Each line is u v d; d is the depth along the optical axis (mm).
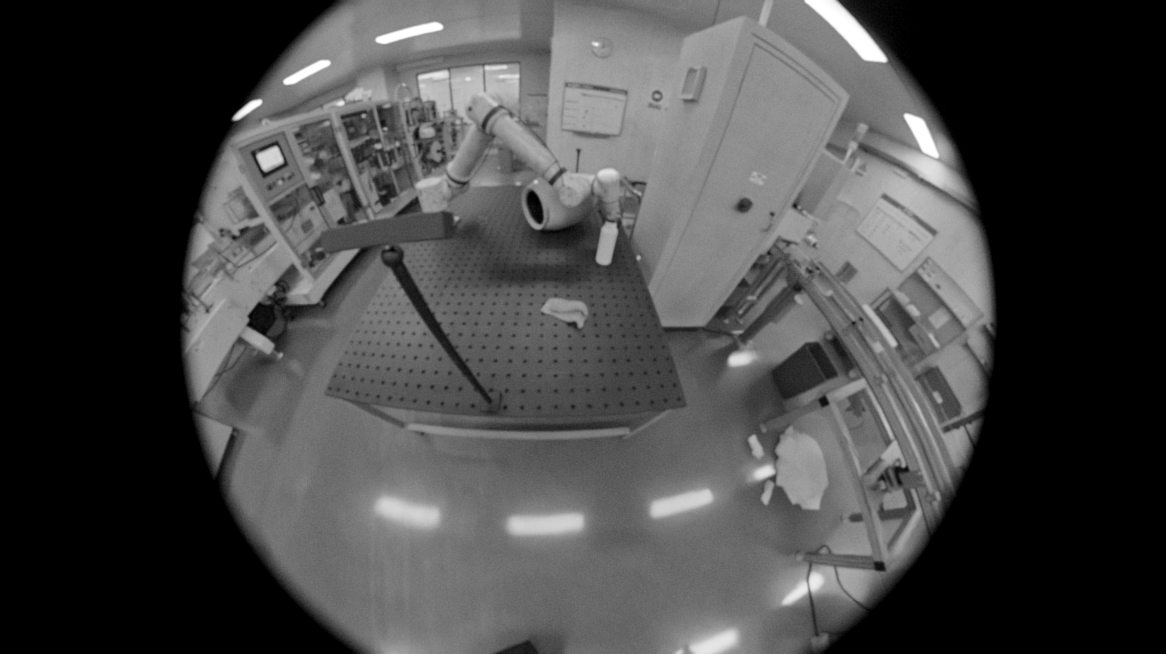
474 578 642
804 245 3649
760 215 947
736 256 1173
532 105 4665
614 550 822
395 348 651
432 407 556
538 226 1140
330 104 3678
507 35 2405
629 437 1232
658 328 851
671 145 924
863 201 2181
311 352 1182
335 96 2746
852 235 2537
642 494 1023
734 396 1460
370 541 605
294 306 1413
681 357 1644
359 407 621
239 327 676
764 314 1542
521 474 1033
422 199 973
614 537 867
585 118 2696
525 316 815
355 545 557
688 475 1097
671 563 774
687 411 1366
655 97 2449
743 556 762
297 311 1385
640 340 804
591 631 530
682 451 1192
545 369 689
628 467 1117
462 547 733
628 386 683
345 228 153
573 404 628
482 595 592
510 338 746
